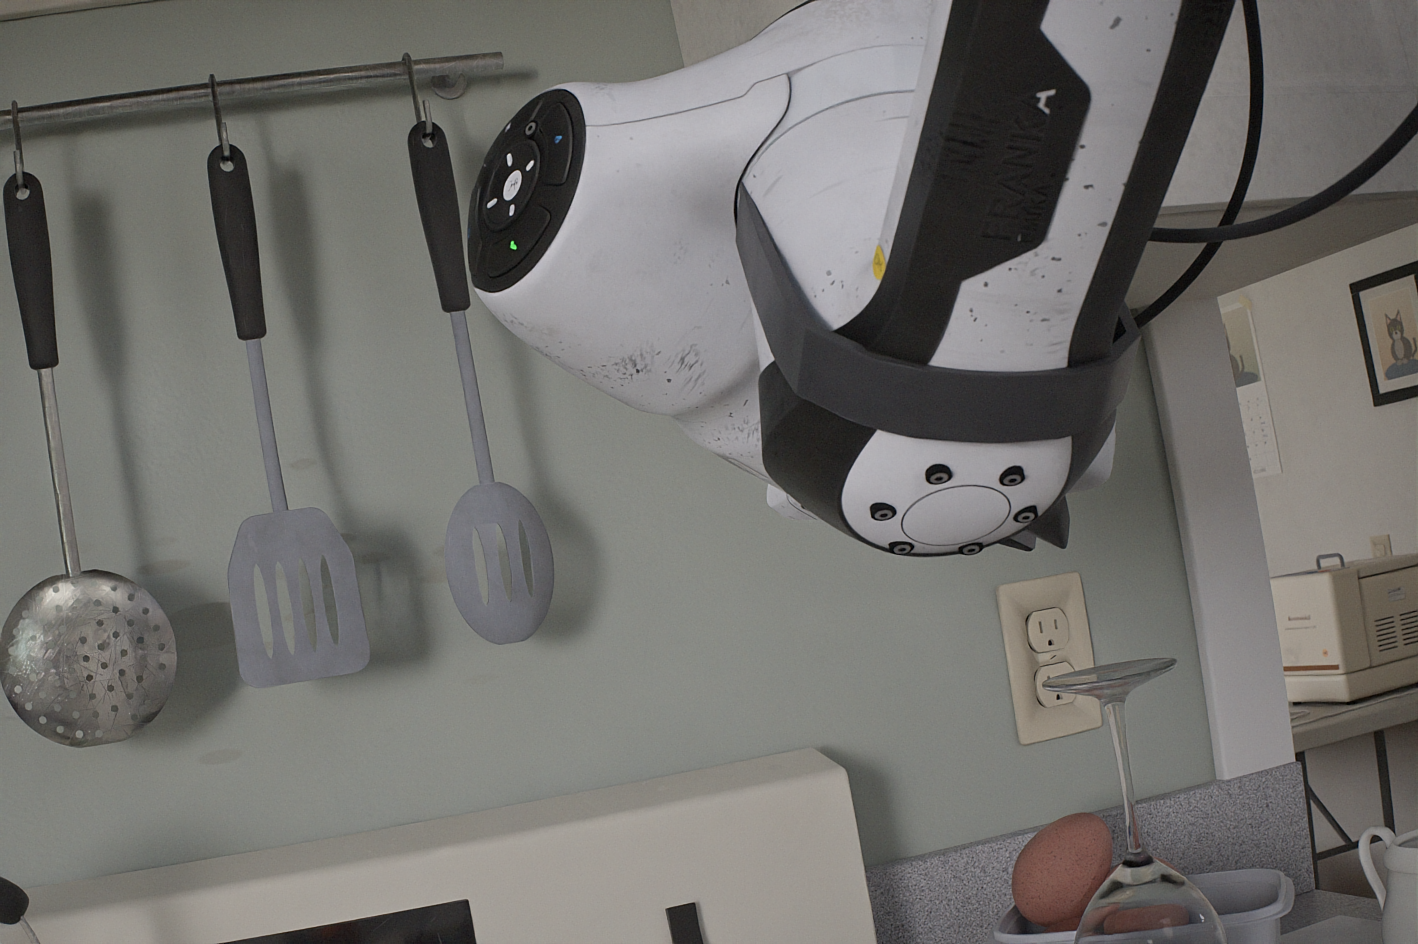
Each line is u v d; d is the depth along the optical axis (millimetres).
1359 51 793
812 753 1006
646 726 1025
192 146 1002
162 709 977
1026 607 1069
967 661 1065
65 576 909
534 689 1015
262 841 982
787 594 1046
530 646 1016
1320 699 3152
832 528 1055
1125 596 1089
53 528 973
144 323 990
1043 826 1055
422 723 1002
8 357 975
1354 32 792
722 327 498
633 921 937
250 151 1008
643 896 940
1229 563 1090
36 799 961
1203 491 1090
